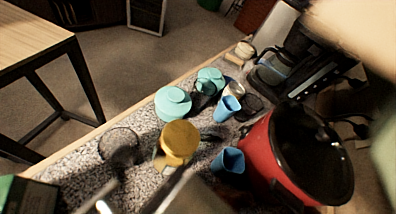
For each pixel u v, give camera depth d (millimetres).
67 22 1663
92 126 1138
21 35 468
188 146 279
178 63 2055
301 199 320
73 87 1376
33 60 455
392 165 76
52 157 338
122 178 359
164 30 2393
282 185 324
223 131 538
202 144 481
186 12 3018
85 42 1716
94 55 1657
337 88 843
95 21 1799
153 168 394
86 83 705
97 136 392
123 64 1723
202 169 436
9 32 461
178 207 146
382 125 75
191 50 2331
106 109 1364
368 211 351
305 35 508
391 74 398
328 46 490
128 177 364
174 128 290
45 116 1175
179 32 2508
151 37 2179
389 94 419
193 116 531
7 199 192
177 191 153
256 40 886
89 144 376
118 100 1453
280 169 319
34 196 240
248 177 407
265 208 434
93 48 1707
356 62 474
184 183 159
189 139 287
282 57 628
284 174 315
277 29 796
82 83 714
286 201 306
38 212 248
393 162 75
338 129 606
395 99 73
